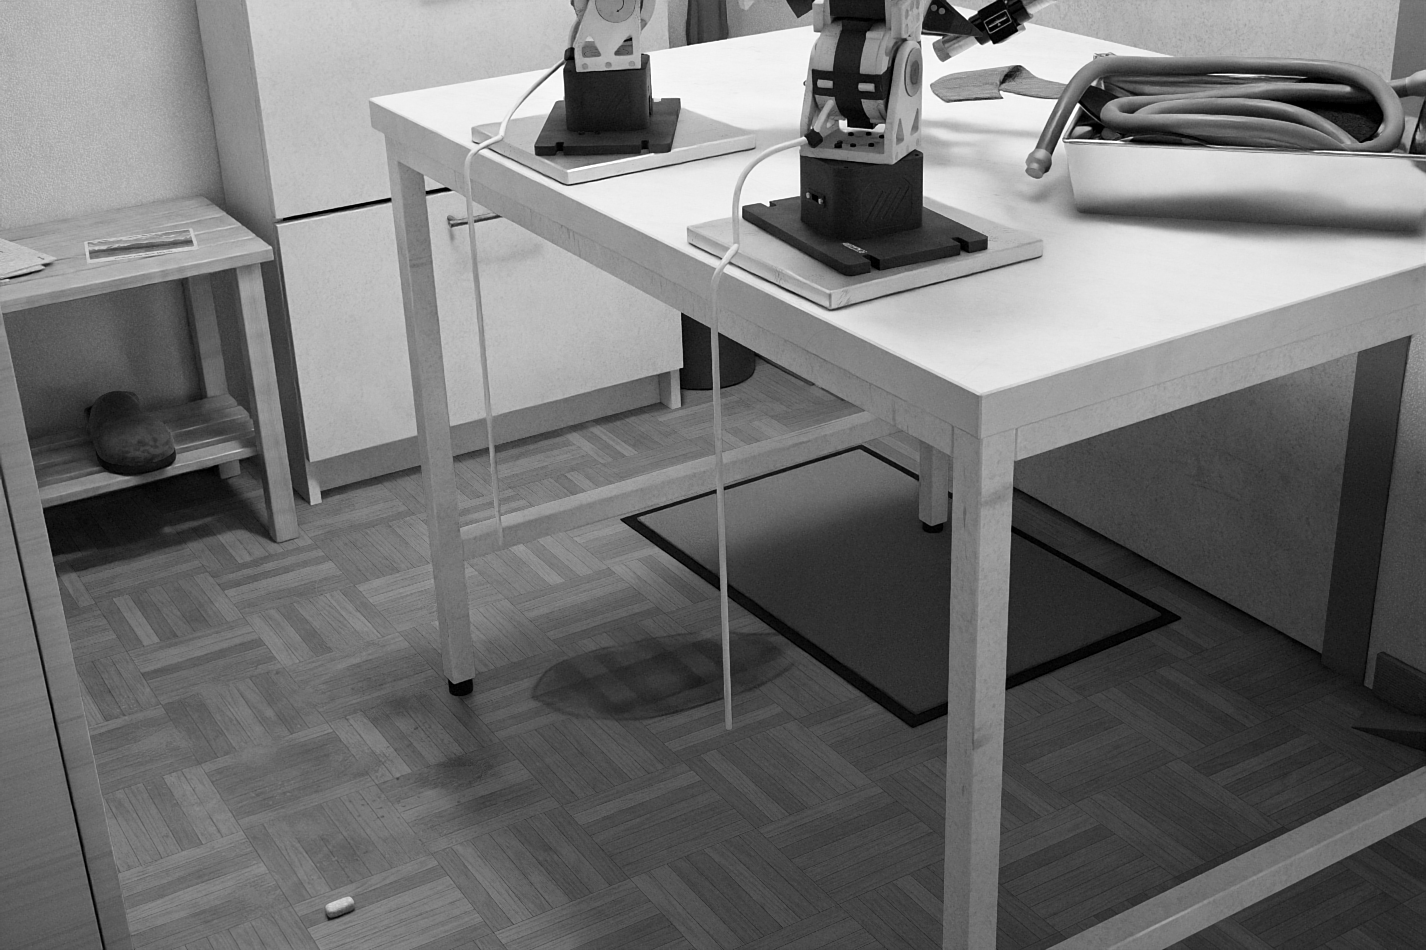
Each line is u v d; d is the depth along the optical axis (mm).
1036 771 2136
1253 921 1882
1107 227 1529
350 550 2703
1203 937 1862
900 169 1437
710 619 2483
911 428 1312
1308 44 2115
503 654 2417
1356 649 2272
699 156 1755
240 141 2690
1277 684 2289
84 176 2728
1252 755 2151
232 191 2791
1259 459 2345
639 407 3155
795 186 1667
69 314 2787
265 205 2661
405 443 2941
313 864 2020
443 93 2041
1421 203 1475
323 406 2780
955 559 1306
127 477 2613
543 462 2963
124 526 2801
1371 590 2227
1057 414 1261
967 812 1375
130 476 2615
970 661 1322
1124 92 1743
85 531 2789
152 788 2163
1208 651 2366
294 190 2639
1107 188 1545
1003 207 1589
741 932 1893
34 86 2648
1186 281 1402
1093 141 1522
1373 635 2248
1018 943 1863
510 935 1900
